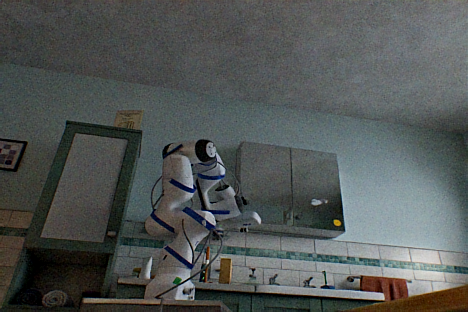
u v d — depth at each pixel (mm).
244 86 2792
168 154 1555
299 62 2551
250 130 2794
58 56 2573
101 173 2017
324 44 2401
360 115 3070
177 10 2202
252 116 2869
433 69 2570
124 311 1146
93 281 2014
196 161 1560
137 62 2601
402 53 2448
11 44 2487
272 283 2156
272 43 2407
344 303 1807
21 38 2437
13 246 2033
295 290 1764
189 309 1134
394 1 2102
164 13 2224
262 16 2221
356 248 2460
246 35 2355
